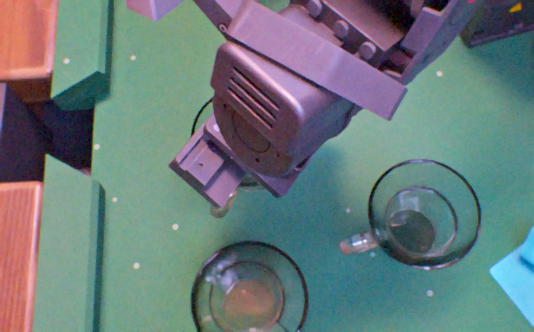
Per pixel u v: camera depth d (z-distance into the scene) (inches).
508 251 19.88
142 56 22.69
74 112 27.52
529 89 21.88
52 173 19.51
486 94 21.85
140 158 21.29
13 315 17.98
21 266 18.47
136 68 22.52
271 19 10.02
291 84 10.03
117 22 23.23
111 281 19.83
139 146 21.45
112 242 20.27
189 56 22.65
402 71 11.49
